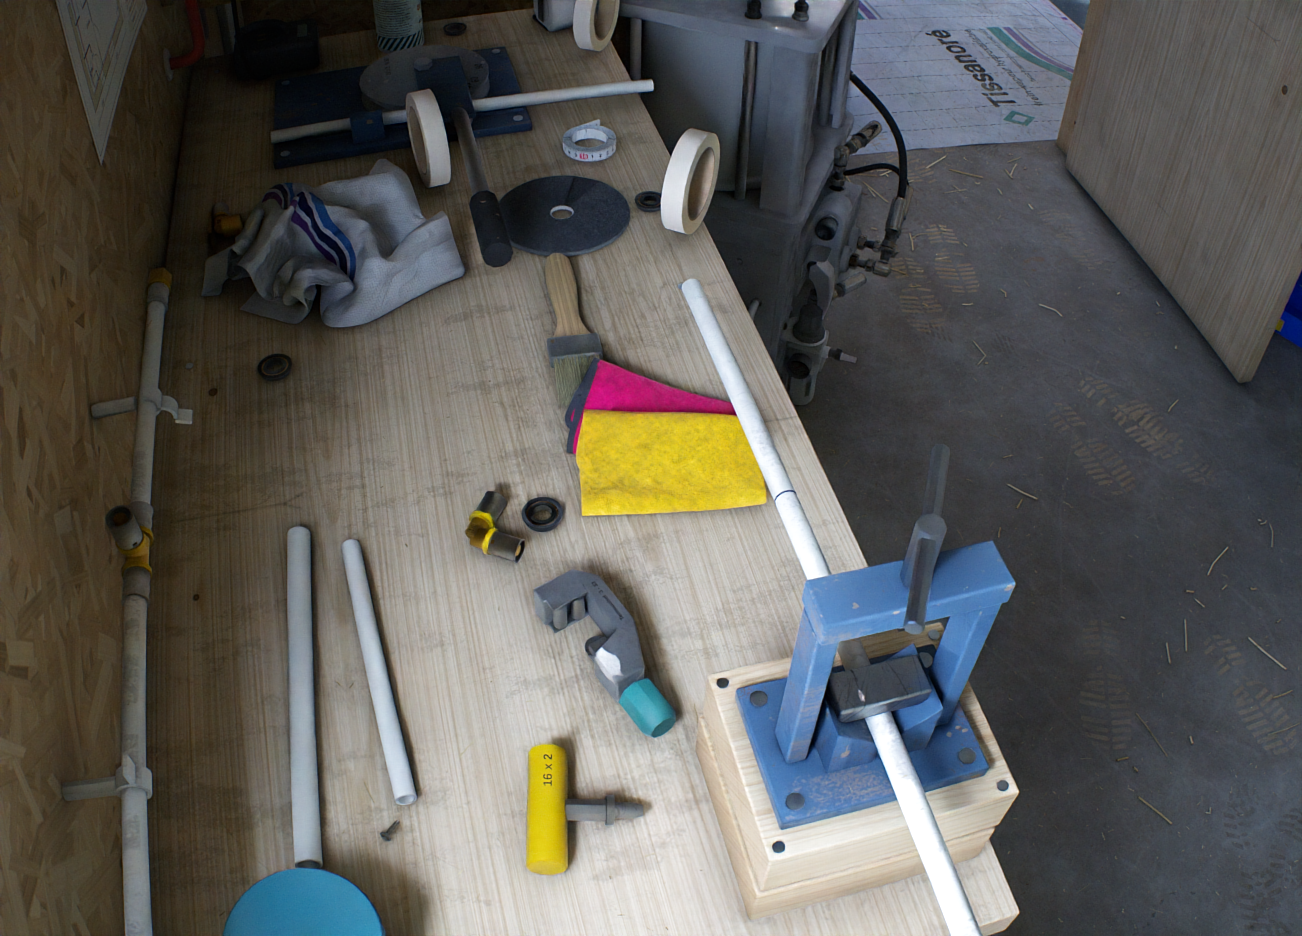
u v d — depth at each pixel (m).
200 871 0.745
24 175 0.741
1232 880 1.616
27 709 0.605
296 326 1.140
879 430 2.303
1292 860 1.631
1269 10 2.033
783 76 1.776
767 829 0.676
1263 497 2.182
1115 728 1.825
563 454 1.022
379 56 1.538
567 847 0.757
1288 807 1.699
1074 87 2.929
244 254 1.113
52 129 0.820
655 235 1.243
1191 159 2.422
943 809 0.682
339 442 1.030
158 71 1.287
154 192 1.206
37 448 0.710
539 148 1.364
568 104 1.437
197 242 1.242
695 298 0.937
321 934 0.652
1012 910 0.731
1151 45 2.470
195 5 1.292
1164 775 1.758
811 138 2.110
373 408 1.060
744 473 0.983
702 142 1.172
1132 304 2.601
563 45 1.552
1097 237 2.784
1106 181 2.800
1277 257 2.188
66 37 0.871
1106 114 2.732
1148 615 1.985
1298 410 2.363
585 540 0.957
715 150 1.225
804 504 0.985
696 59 1.840
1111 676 1.898
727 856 0.766
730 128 1.928
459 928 0.727
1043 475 2.222
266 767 0.806
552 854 0.739
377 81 1.413
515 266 1.205
